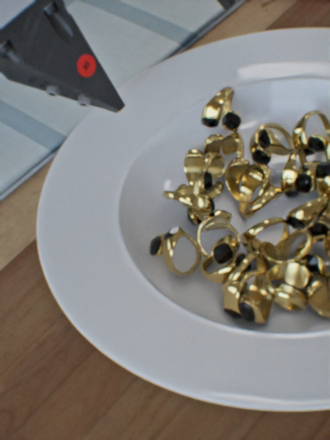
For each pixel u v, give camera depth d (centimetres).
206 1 58.5
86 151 45.8
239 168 45.5
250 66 48.7
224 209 46.1
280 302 41.1
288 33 49.8
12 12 39.8
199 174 42.6
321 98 47.9
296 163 47.5
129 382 40.6
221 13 58.0
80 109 53.1
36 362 42.0
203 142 48.0
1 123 53.1
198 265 43.1
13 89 55.0
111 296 39.5
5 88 55.2
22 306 44.4
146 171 46.1
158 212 45.6
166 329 38.0
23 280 45.5
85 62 42.4
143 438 38.6
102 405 40.0
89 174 44.8
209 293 42.5
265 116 48.5
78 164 45.2
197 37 56.8
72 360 41.8
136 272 40.5
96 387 40.7
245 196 46.0
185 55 49.7
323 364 35.7
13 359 42.3
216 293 42.5
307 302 39.8
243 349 36.8
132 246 42.7
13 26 40.0
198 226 45.5
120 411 39.7
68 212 43.1
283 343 36.9
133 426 39.1
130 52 56.0
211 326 38.0
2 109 53.9
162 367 36.5
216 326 38.0
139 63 55.2
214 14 57.6
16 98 54.4
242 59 49.1
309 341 36.8
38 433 39.5
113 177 44.7
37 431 39.6
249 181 45.7
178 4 58.7
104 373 41.1
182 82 48.5
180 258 44.1
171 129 47.1
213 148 47.1
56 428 39.5
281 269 40.8
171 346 37.3
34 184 50.1
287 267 40.8
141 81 48.8
